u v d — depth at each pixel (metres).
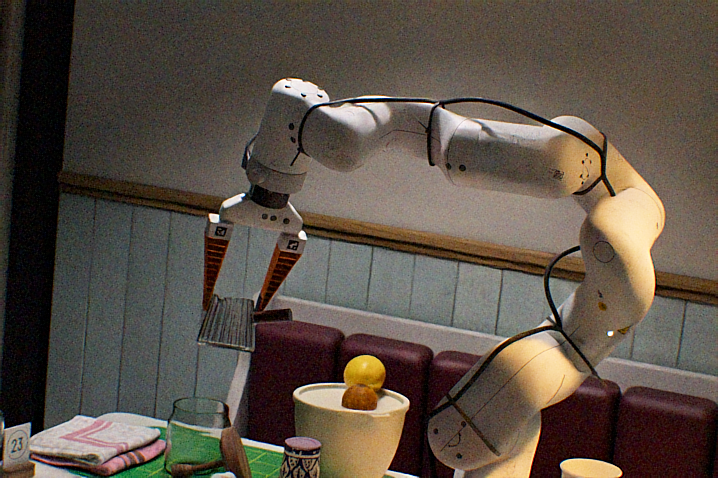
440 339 3.500
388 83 3.541
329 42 3.575
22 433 2.629
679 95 3.328
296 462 2.538
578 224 3.436
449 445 2.133
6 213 3.868
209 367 3.772
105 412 3.884
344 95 3.579
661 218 2.146
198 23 3.677
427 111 2.200
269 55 3.628
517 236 3.486
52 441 2.740
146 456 2.759
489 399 2.097
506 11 3.430
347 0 3.548
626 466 3.274
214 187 3.716
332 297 3.643
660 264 3.387
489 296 3.518
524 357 2.076
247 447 2.897
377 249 3.592
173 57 3.709
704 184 3.334
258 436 3.564
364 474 2.678
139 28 3.729
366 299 3.617
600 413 3.267
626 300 2.060
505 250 3.476
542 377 2.072
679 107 3.331
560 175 2.061
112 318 3.844
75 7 3.779
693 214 3.350
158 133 3.747
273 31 3.617
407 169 3.551
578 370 2.133
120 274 3.821
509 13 3.428
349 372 2.745
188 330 3.778
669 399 3.233
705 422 3.197
